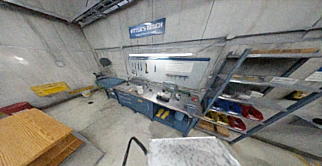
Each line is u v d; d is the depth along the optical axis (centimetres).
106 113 195.0
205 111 119.5
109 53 230.0
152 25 128.3
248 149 121.2
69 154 108.4
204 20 95.2
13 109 149.9
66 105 225.0
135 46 168.5
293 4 64.3
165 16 113.4
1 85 152.5
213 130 142.4
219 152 57.0
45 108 210.5
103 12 160.5
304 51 58.2
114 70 265.1
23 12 153.4
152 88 178.6
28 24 161.0
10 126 68.9
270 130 119.1
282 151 119.2
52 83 201.4
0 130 65.1
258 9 73.4
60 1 189.1
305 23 65.7
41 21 173.3
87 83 289.5
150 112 157.2
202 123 147.1
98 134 141.3
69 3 202.4
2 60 147.5
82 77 270.4
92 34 225.1
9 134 61.8
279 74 86.9
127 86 185.9
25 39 162.2
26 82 176.1
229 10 82.1
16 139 58.2
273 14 70.9
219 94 101.0
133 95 157.2
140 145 51.0
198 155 55.0
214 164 50.4
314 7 60.9
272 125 114.6
